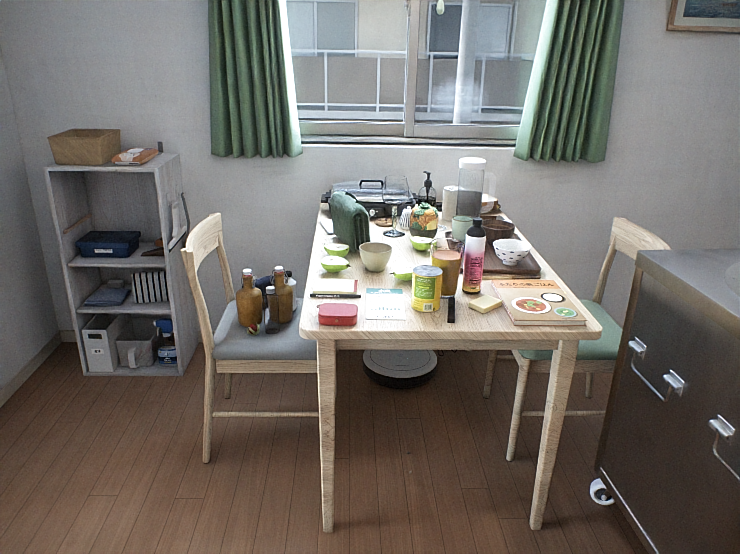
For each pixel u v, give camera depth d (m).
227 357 1.817
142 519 1.742
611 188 2.534
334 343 1.460
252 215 2.527
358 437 2.121
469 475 1.948
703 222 2.608
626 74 2.354
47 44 2.241
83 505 1.788
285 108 2.295
